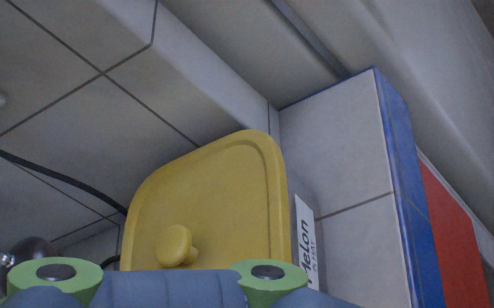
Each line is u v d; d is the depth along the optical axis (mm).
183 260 479
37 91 523
